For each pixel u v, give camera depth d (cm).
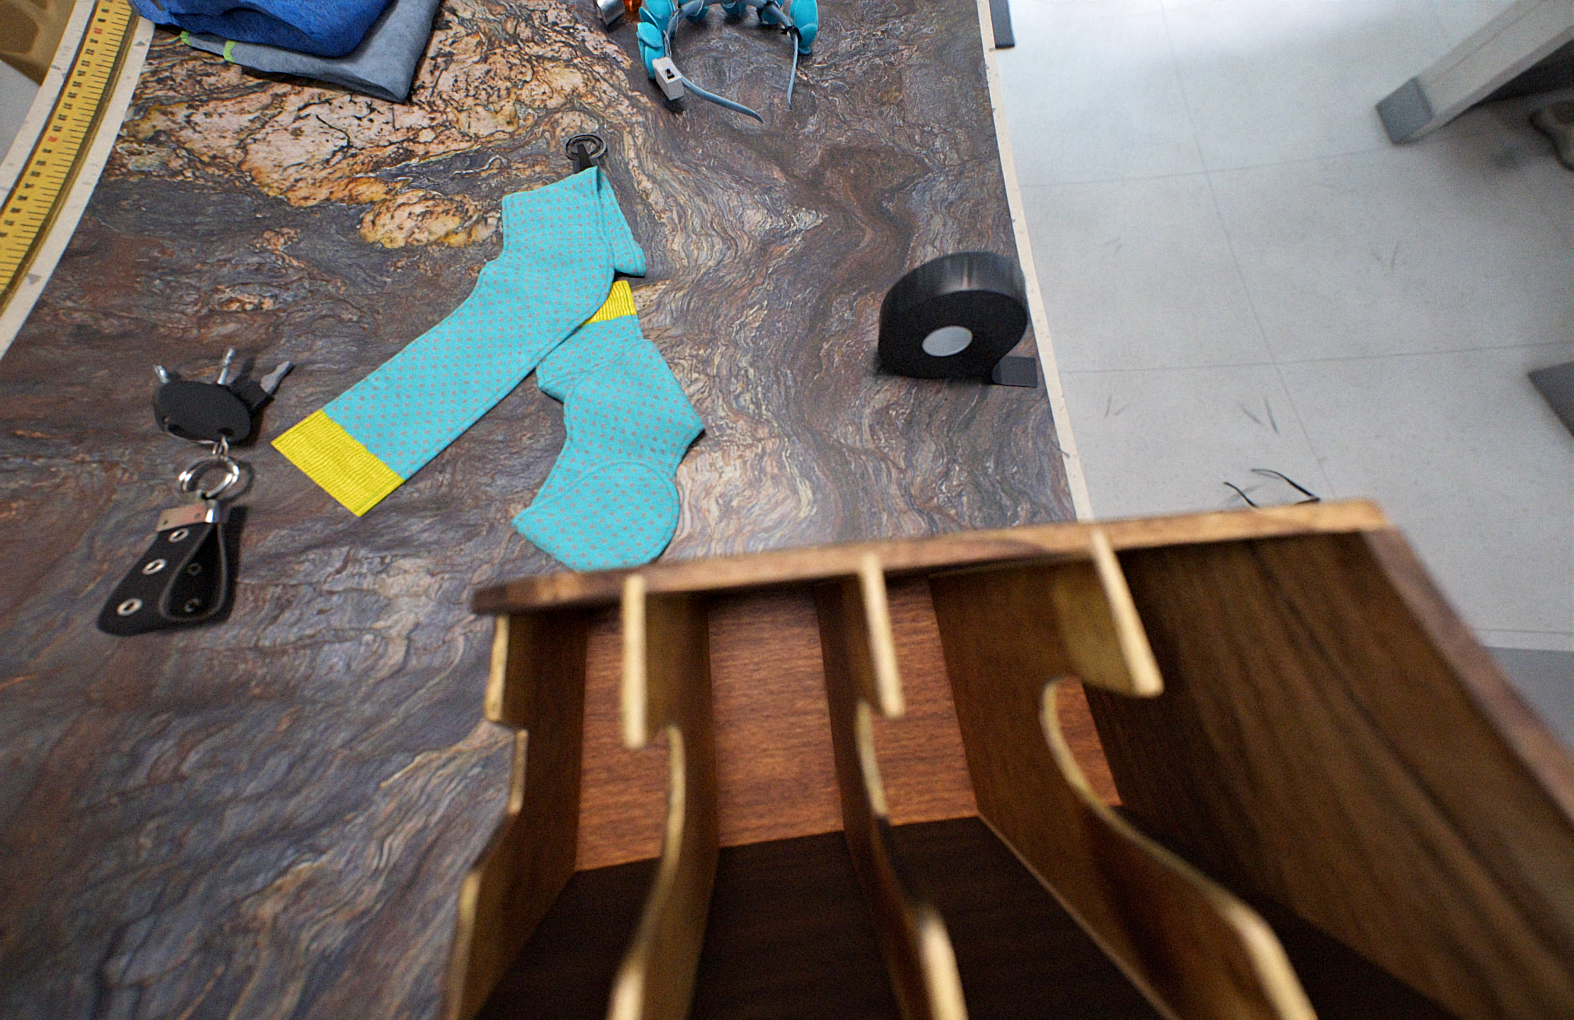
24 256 29.5
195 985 20.0
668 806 14.1
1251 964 10.0
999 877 17.0
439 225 31.4
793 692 22.6
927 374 28.3
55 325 28.2
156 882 20.9
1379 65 166.5
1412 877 13.1
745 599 23.8
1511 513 122.6
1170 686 18.2
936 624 23.7
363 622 23.7
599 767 21.4
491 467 26.4
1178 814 18.8
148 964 20.2
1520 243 145.8
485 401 27.4
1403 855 13.1
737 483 26.4
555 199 30.8
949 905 15.8
